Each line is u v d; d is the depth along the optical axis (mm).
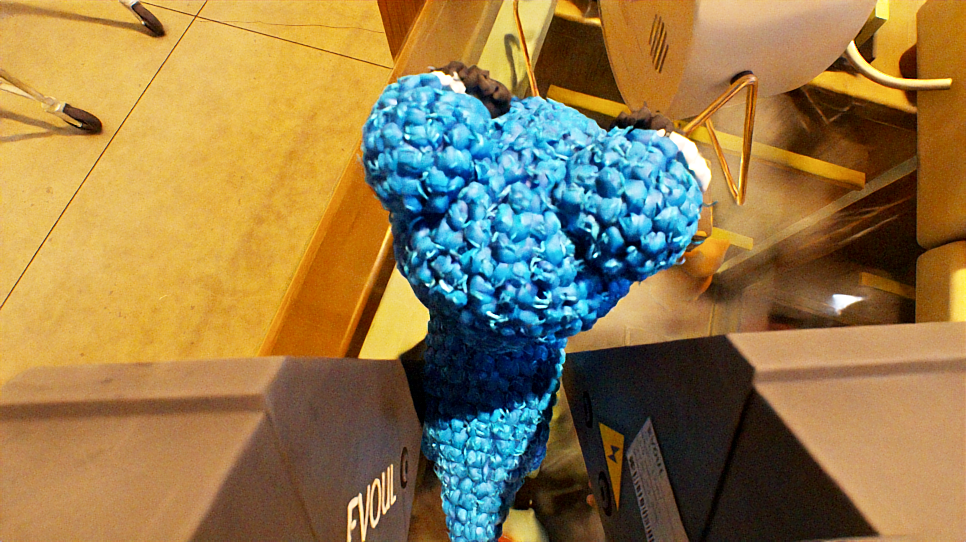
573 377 113
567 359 120
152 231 1189
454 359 103
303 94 1332
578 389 107
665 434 54
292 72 1356
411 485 96
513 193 59
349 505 53
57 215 1199
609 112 467
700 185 61
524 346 103
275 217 1207
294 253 1176
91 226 1190
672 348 51
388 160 58
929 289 158
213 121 1298
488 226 60
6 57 1363
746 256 1189
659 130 59
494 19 240
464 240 62
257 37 1397
